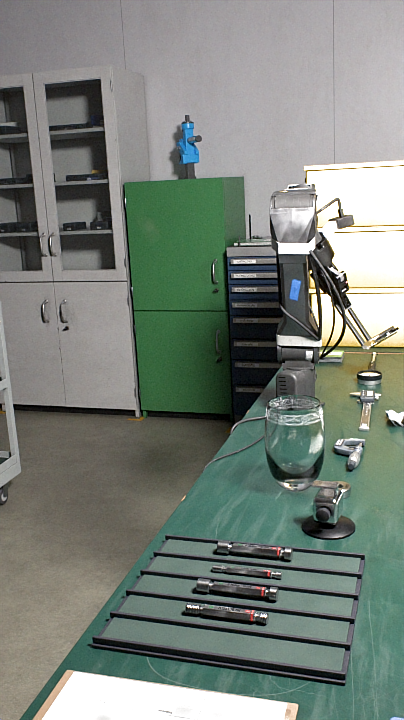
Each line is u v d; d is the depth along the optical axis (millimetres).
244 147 3932
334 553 891
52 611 2225
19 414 4207
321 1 3640
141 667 713
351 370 1752
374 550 911
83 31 4025
